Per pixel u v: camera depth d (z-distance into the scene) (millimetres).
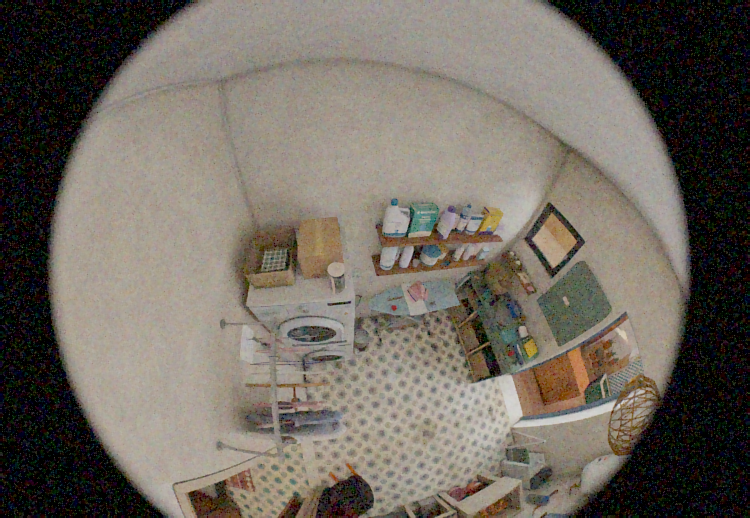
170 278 400
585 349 2204
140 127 146
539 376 2040
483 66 287
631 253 483
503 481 805
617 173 299
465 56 262
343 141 896
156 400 204
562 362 1651
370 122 830
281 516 558
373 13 125
